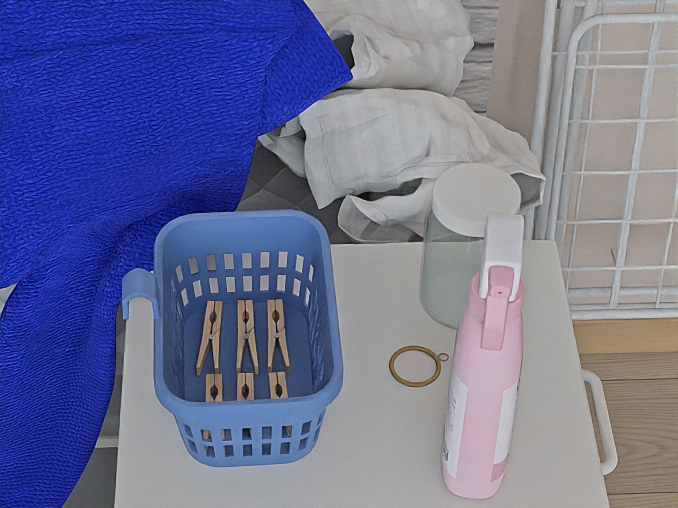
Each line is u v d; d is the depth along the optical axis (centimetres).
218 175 128.0
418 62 147.1
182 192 127.3
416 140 138.6
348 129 138.1
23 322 137.8
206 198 129.6
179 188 126.9
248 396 120.7
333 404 122.2
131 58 129.2
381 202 138.2
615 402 211.5
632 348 216.9
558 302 130.2
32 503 153.8
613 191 195.4
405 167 139.1
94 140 128.9
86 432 145.7
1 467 152.8
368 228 142.9
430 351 125.7
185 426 114.4
